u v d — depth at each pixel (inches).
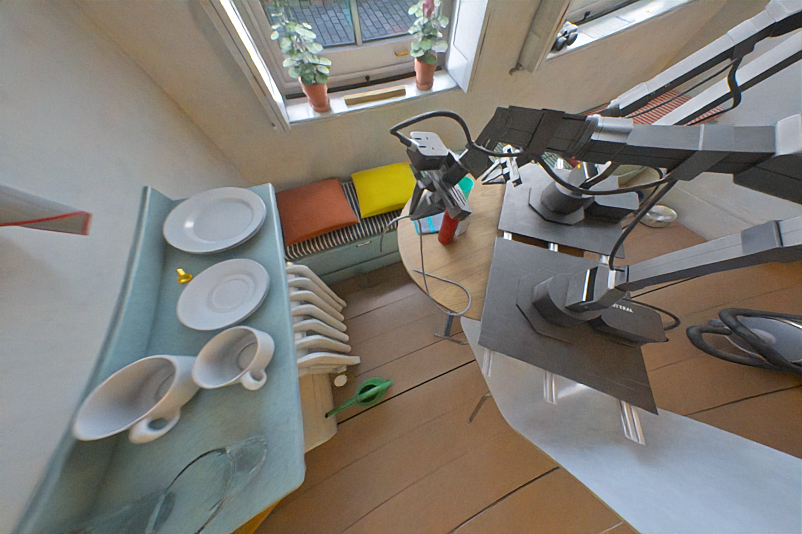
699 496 17.55
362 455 41.44
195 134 33.43
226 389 15.85
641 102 20.12
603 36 46.58
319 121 38.07
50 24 23.00
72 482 13.54
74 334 15.10
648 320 21.44
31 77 19.53
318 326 30.41
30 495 13.02
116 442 14.94
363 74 41.43
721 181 58.99
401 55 40.71
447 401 45.02
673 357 49.58
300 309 29.59
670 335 51.56
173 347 17.22
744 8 53.63
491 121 11.49
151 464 14.43
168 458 14.48
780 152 9.23
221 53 30.28
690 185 62.35
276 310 18.36
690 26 55.59
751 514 16.62
